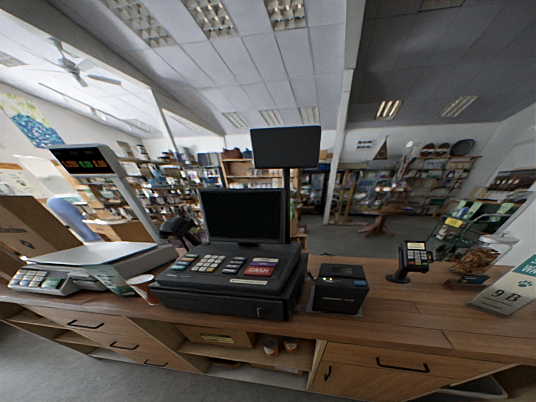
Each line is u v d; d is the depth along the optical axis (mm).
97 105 4962
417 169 6382
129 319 614
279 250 545
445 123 5507
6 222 728
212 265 480
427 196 6980
